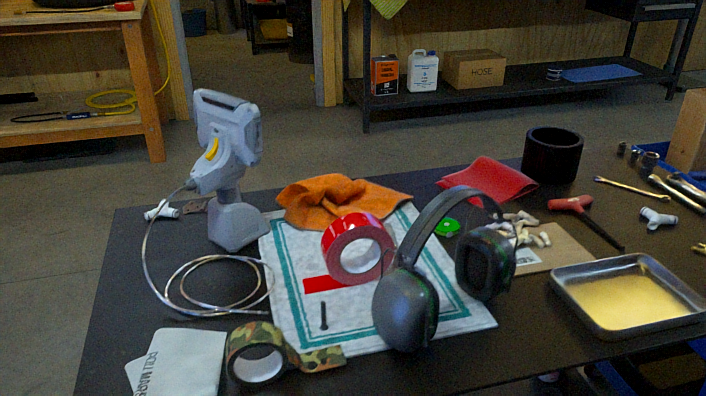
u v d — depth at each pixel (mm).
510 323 791
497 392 1517
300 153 3403
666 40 4690
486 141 3564
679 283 841
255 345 655
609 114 3991
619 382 1620
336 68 4024
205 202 1081
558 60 4500
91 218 2732
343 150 3442
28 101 3402
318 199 1021
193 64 5132
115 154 3391
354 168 3220
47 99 3456
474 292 820
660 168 1229
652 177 1160
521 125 3805
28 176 3132
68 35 3445
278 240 970
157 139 3209
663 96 4336
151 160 3262
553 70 3957
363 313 803
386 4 3178
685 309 812
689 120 1378
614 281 870
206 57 5345
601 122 3854
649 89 4488
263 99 4277
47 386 1809
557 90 3863
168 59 3453
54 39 3435
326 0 3745
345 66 3939
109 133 3137
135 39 2909
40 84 3542
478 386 691
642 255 901
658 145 1456
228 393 681
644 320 792
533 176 1174
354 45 3974
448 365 721
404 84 3909
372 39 3988
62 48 3473
